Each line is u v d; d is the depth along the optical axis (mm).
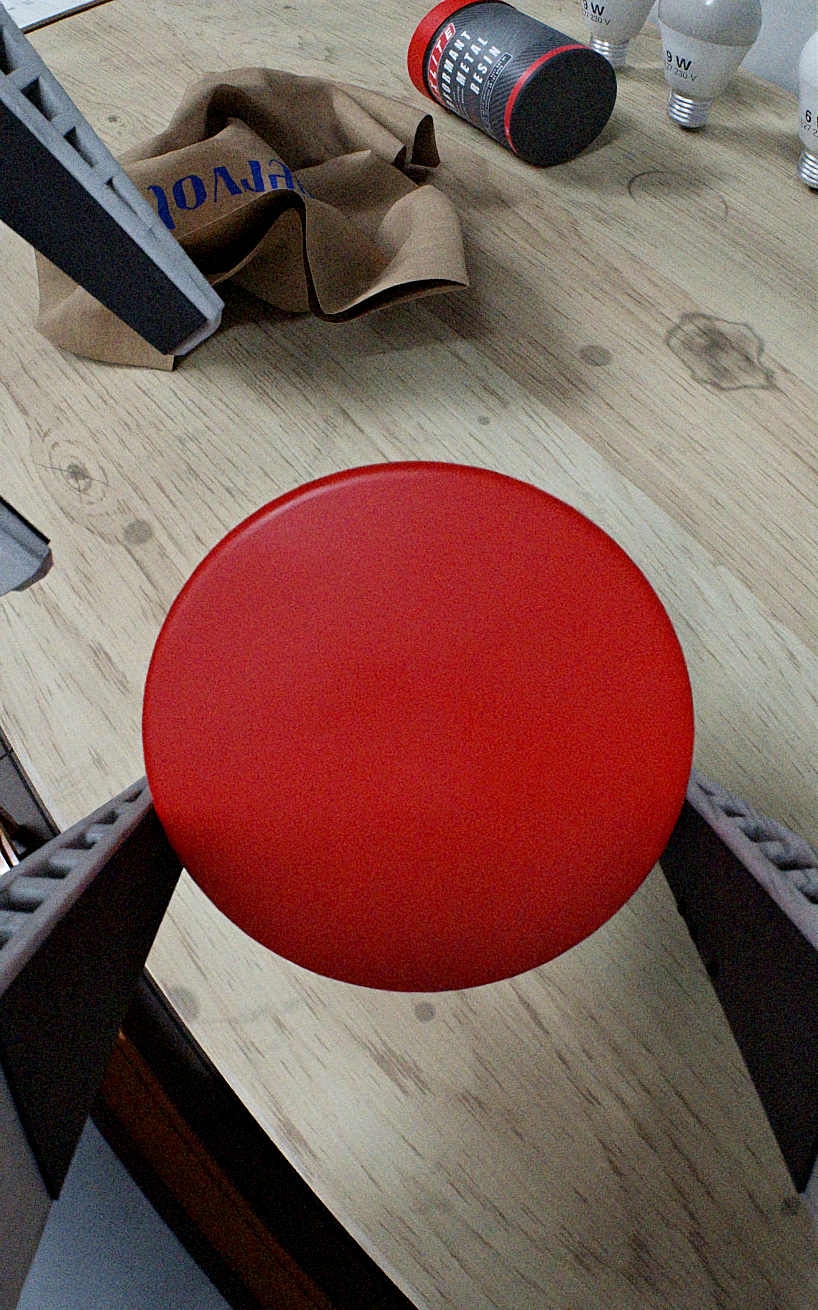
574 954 244
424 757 119
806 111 396
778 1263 198
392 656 116
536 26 388
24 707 276
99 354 346
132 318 120
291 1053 228
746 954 96
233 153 328
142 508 316
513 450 333
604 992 239
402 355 357
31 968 77
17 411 340
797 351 371
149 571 302
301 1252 910
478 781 120
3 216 109
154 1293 679
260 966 240
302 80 363
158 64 508
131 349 344
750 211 428
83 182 102
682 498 325
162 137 321
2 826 1043
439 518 113
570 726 118
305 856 122
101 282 116
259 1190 948
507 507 112
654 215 418
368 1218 206
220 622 116
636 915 250
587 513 320
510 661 116
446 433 336
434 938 124
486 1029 233
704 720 281
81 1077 86
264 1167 963
